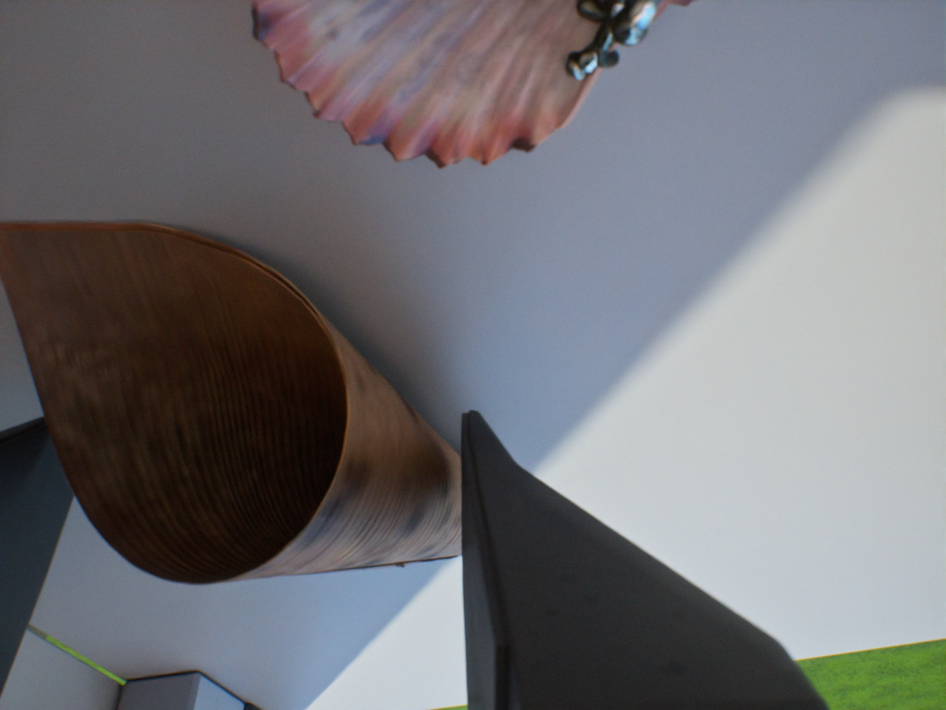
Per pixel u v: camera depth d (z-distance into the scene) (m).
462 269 0.114
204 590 0.187
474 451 0.101
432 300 0.118
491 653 0.059
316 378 0.129
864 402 0.141
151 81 0.090
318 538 0.098
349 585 0.187
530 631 0.057
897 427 0.147
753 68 0.092
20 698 0.191
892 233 0.112
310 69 0.081
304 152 0.098
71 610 0.192
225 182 0.101
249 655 0.217
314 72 0.082
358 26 0.081
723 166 0.102
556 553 0.070
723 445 0.149
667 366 0.132
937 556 0.188
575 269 0.115
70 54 0.088
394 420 0.107
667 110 0.096
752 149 0.100
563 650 0.054
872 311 0.124
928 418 0.146
